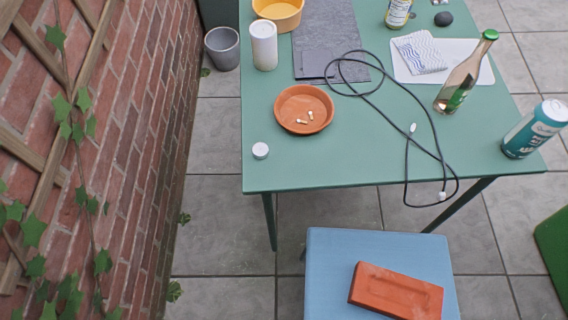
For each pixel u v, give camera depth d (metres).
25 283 0.611
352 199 1.528
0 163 0.579
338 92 0.893
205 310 1.316
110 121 0.930
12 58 0.608
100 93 0.882
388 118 0.850
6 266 0.569
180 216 1.492
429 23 1.022
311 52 0.950
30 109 0.645
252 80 0.924
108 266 0.863
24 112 0.630
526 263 1.385
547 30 2.023
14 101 0.608
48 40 0.641
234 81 1.868
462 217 1.481
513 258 1.395
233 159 1.634
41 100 0.676
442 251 0.950
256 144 0.809
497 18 2.079
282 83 0.918
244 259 1.406
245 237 1.450
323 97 0.869
